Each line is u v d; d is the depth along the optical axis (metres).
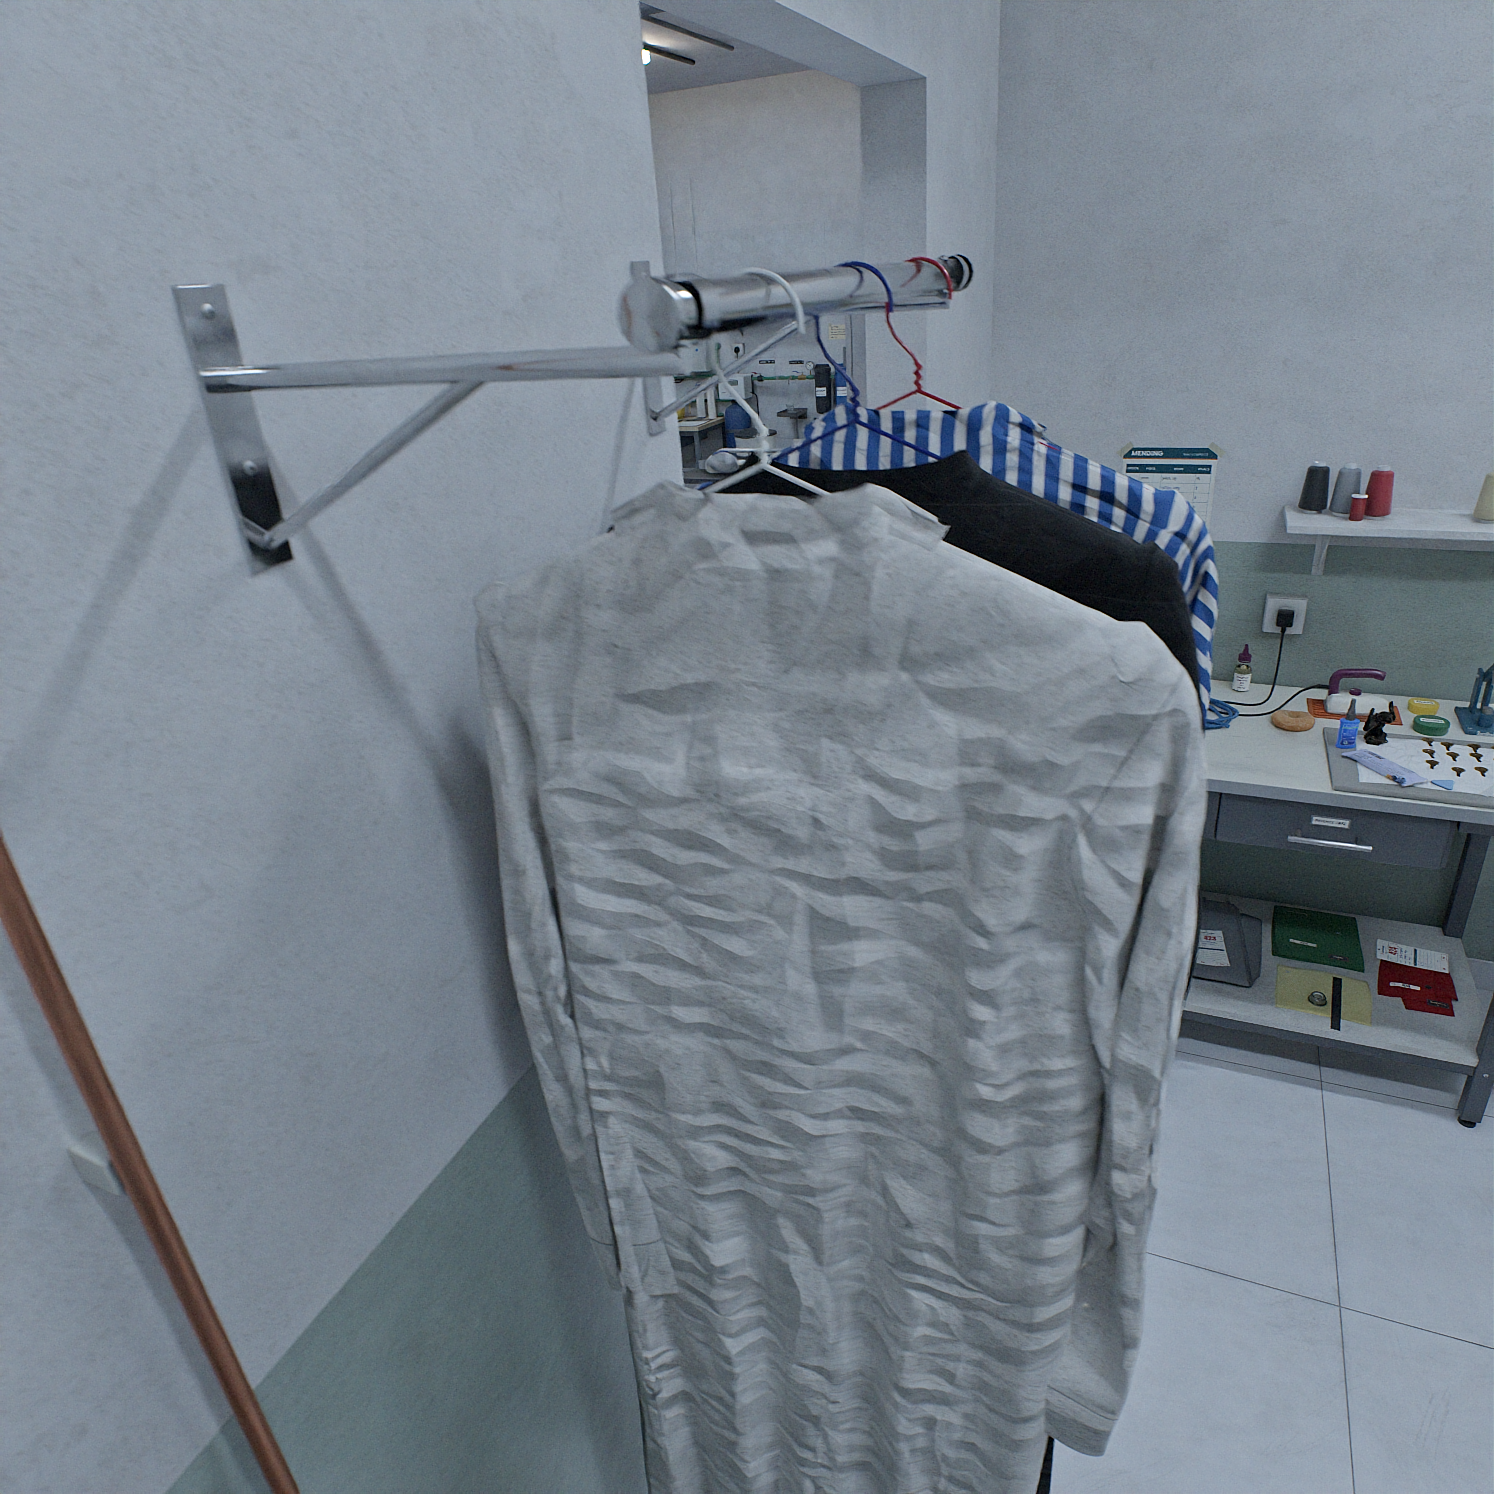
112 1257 0.572
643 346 0.428
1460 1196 2.048
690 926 0.698
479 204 0.752
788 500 0.544
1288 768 2.096
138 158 0.514
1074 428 2.446
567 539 0.908
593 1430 1.155
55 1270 0.541
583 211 0.872
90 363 0.505
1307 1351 1.786
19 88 0.459
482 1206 0.904
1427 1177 2.096
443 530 0.758
